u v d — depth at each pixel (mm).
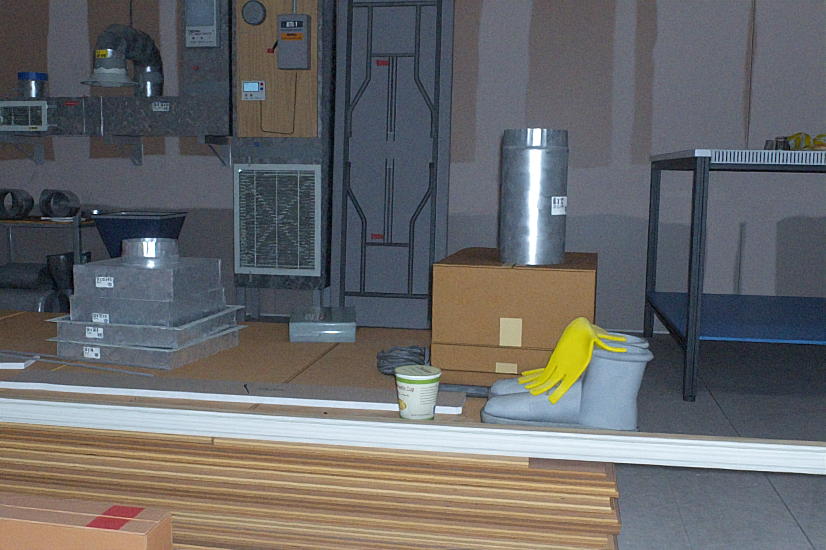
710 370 3575
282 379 2091
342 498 1589
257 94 4251
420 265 4389
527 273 1884
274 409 1828
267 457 1605
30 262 4970
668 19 4208
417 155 4375
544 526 1545
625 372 1638
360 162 4427
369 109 4412
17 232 4963
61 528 1282
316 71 4222
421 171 4374
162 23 4662
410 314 4405
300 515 1611
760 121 4188
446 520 1577
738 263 4285
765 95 4170
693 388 3066
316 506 1620
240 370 2177
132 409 1657
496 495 1548
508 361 1918
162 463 1665
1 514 1312
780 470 1480
